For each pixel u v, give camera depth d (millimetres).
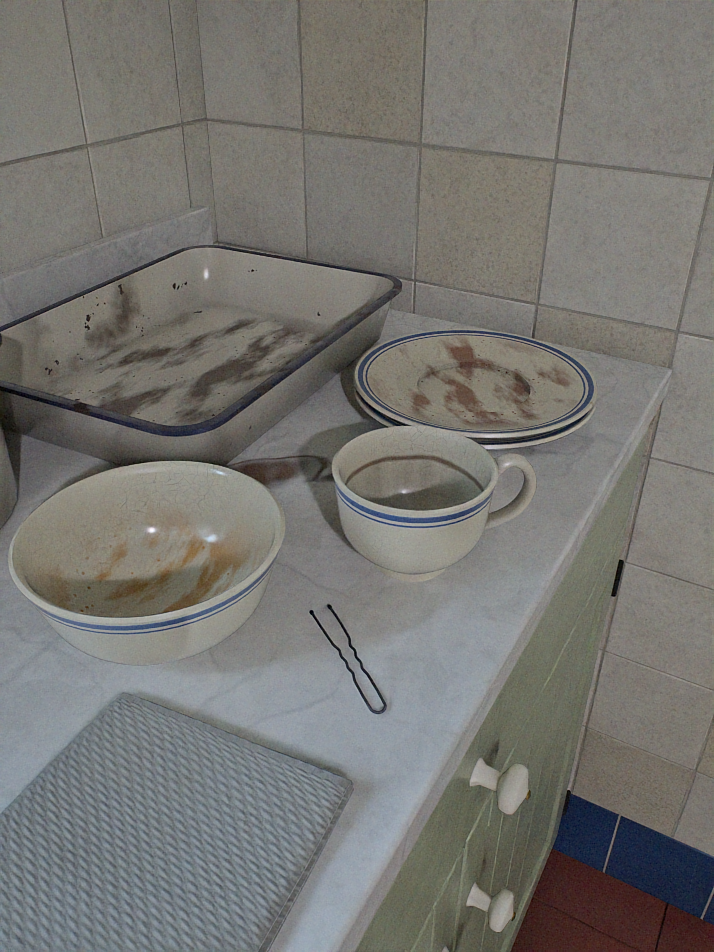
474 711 438
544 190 826
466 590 518
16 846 358
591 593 811
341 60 867
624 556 989
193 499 519
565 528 575
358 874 357
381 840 371
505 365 754
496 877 815
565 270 855
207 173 1016
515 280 887
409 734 422
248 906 337
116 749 403
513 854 884
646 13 710
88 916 333
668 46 714
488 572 533
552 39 757
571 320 877
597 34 737
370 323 794
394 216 923
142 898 340
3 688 445
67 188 837
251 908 336
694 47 705
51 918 332
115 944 323
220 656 467
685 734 1070
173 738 407
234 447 633
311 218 978
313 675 456
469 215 878
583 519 586
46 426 643
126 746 404
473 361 760
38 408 630
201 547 520
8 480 571
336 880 355
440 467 555
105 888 343
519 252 870
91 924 330
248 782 386
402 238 931
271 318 897
